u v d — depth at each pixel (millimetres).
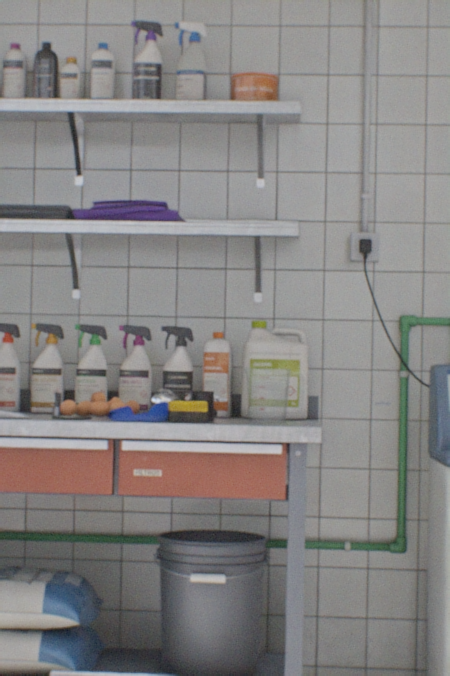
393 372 3931
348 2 3968
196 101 3714
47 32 4020
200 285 3972
